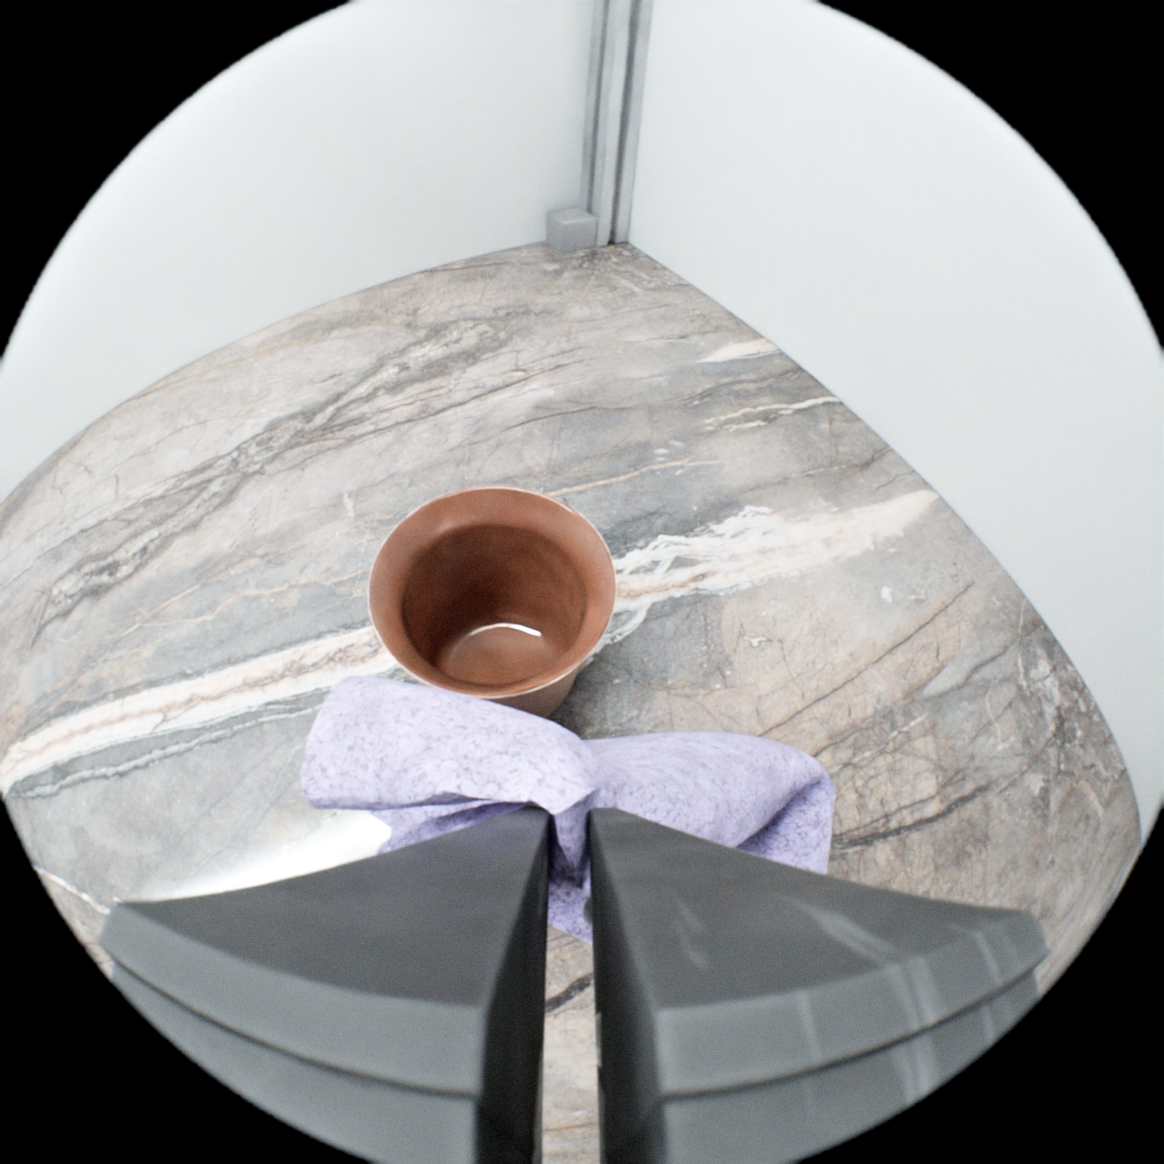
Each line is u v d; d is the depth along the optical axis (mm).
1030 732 258
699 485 341
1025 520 294
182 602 274
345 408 365
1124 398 183
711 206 409
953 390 307
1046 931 184
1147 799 202
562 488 333
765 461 357
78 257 226
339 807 105
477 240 484
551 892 100
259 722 243
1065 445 243
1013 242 206
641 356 411
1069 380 220
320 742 107
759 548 318
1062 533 268
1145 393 162
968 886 211
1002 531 315
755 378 408
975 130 168
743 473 350
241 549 297
